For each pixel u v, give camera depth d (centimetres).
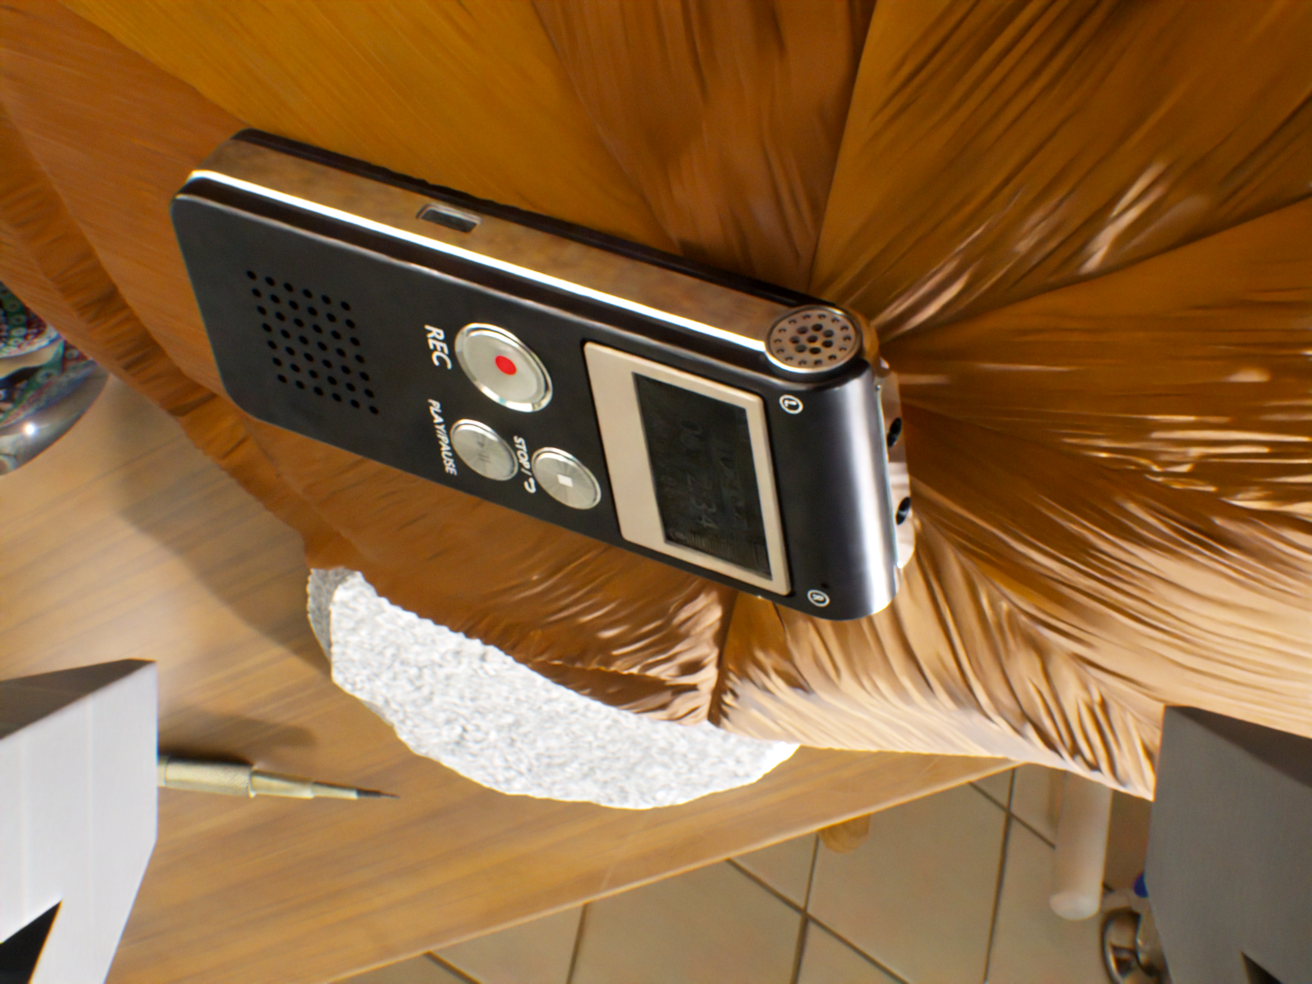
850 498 35.8
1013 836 165.2
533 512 39.0
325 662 61.7
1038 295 35.8
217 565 59.6
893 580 37.2
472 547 44.4
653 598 42.9
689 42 34.5
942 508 39.2
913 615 41.2
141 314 44.9
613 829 64.9
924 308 36.3
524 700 59.9
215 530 58.7
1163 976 169.8
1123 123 33.5
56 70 41.3
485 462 38.7
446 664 59.4
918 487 39.0
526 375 37.0
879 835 156.9
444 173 37.5
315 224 37.5
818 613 37.2
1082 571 39.3
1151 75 33.1
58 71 41.3
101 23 39.9
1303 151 33.2
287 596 60.0
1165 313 35.3
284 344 39.3
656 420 36.3
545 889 67.4
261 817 67.0
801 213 35.7
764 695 45.1
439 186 37.7
